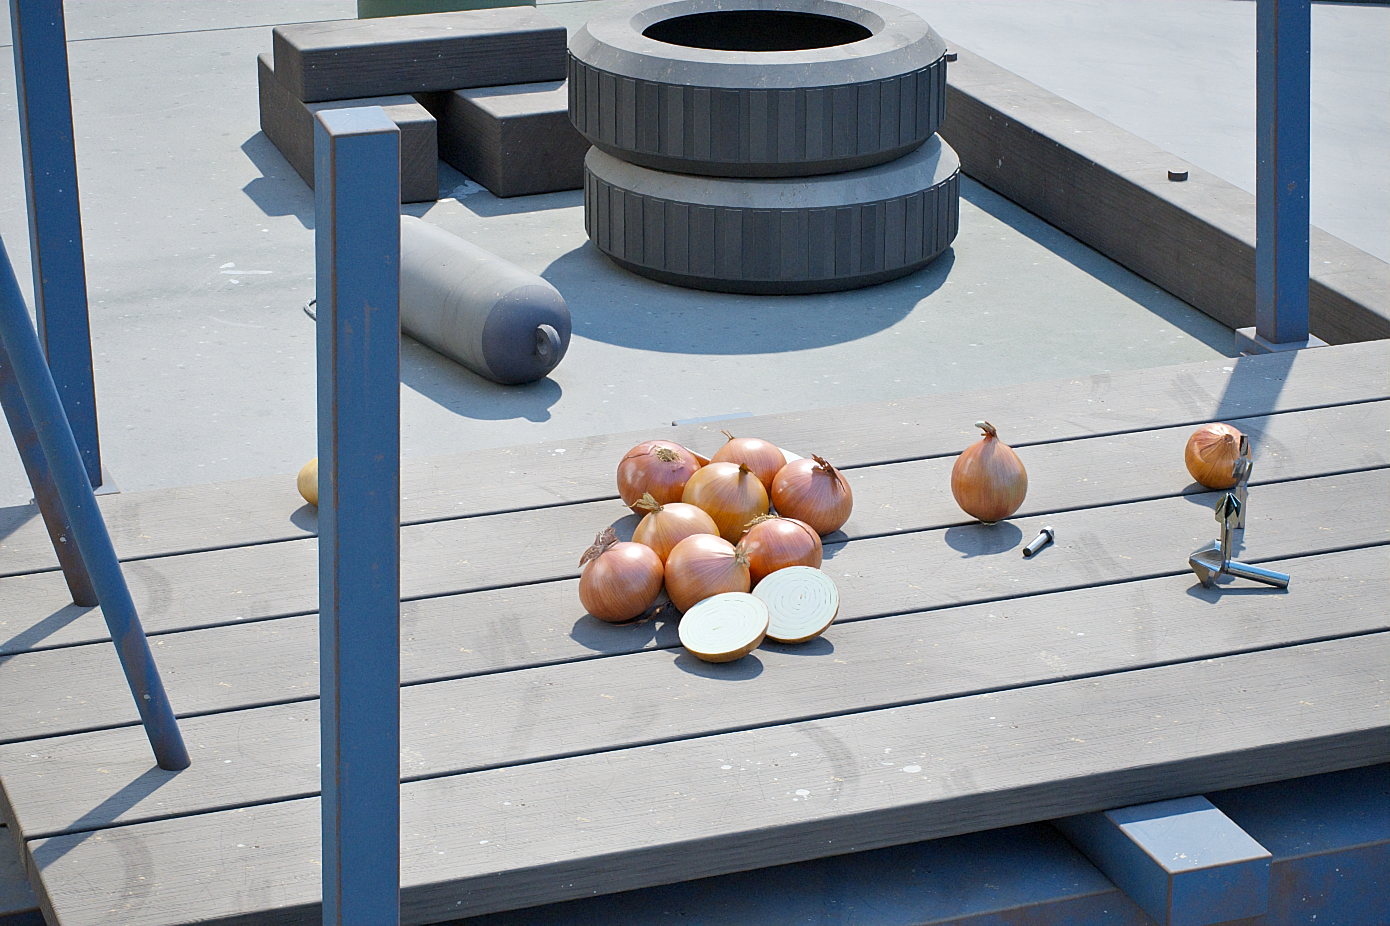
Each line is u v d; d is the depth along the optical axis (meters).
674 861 2.828
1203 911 2.883
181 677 3.145
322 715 2.542
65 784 2.927
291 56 5.998
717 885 2.966
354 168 2.316
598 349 5.139
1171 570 3.399
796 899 2.941
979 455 3.477
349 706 2.499
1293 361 4.031
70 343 3.640
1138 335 5.206
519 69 6.098
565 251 5.636
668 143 5.325
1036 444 3.764
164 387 4.969
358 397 2.392
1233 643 3.222
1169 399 3.899
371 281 2.357
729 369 5.049
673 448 3.511
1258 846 2.905
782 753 2.988
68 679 3.141
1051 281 5.475
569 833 2.838
